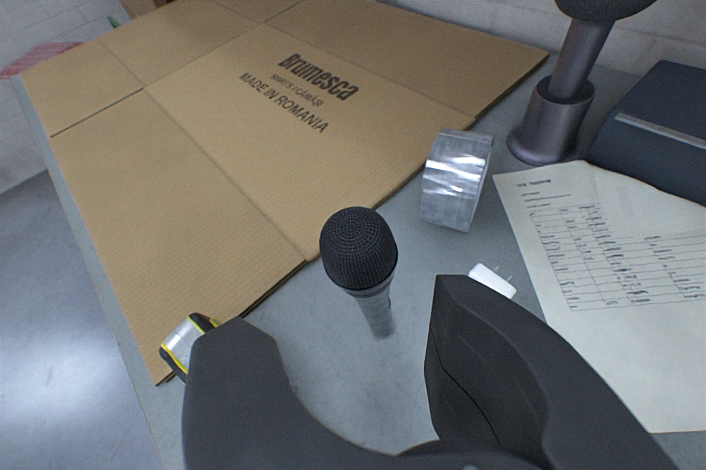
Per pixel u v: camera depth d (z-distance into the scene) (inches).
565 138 14.98
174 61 27.99
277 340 13.21
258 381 3.13
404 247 14.69
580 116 14.11
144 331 13.86
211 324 10.38
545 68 20.18
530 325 3.79
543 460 2.50
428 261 14.11
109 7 70.49
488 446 2.94
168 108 23.82
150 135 22.20
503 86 19.11
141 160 20.77
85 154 22.15
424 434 10.63
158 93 25.30
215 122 21.82
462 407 4.68
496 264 13.53
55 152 22.85
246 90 23.46
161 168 19.97
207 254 15.65
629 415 2.74
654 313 11.54
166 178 19.36
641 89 13.72
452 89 19.72
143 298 14.82
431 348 5.76
